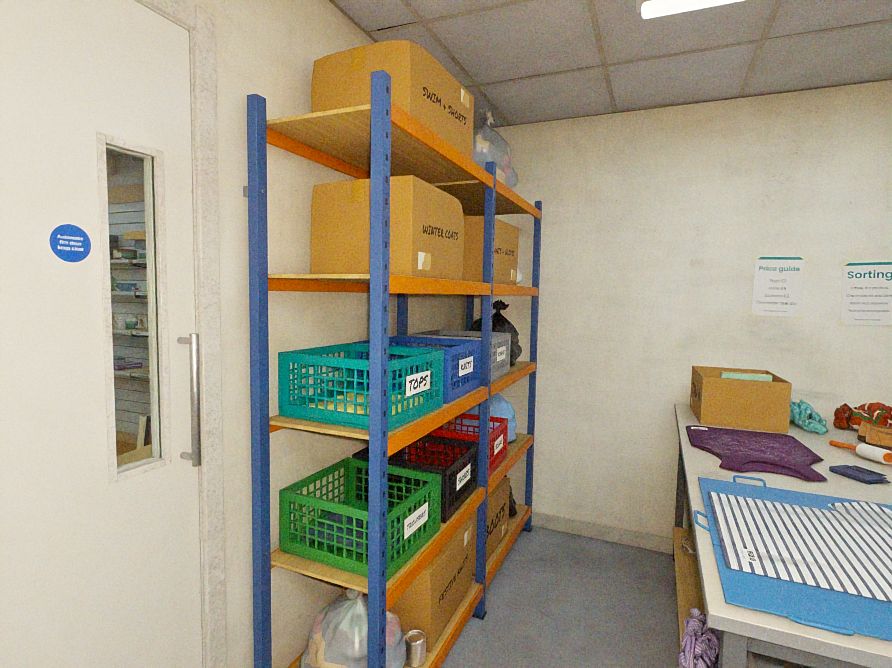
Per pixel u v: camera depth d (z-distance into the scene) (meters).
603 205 2.771
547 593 2.356
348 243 1.536
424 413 1.566
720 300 2.572
